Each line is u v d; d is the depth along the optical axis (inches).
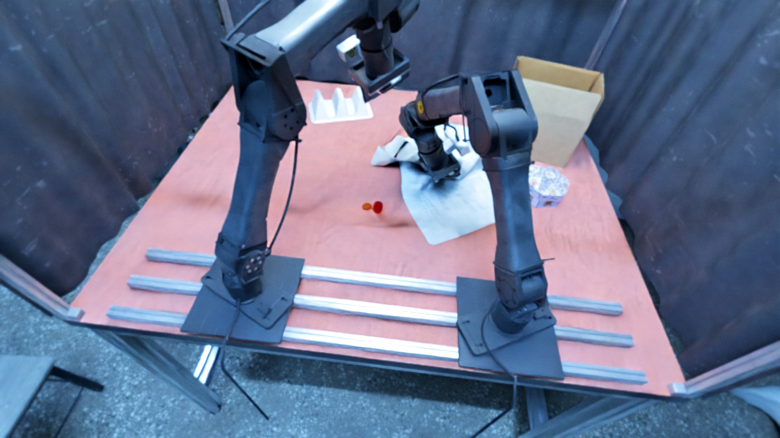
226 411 51.94
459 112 24.84
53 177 26.02
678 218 28.85
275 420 51.48
